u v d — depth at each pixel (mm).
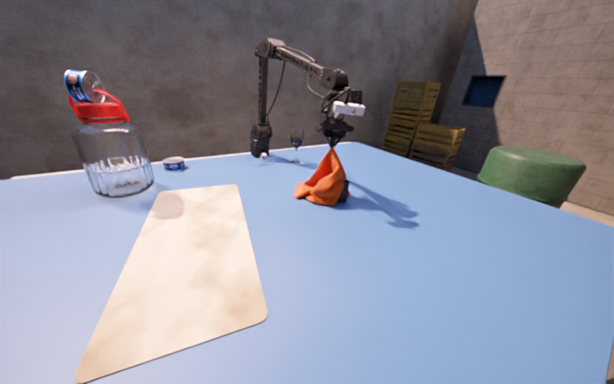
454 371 321
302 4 2592
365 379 306
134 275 438
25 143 1906
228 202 725
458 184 1007
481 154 3777
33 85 1798
